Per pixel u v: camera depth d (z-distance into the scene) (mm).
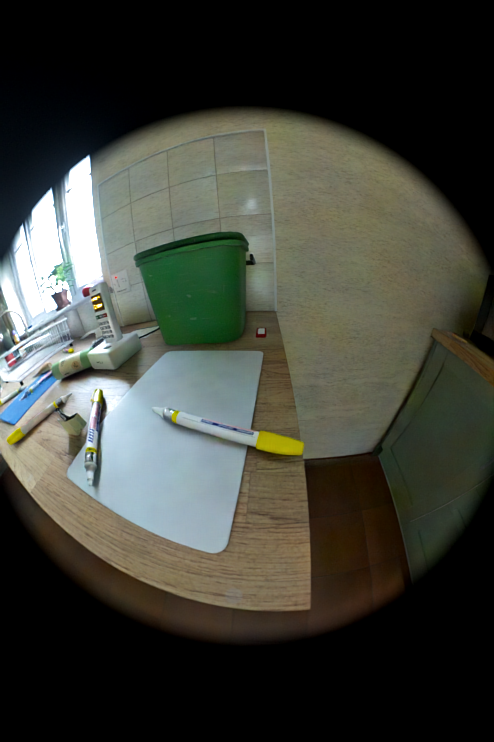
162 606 309
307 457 1014
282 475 126
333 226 350
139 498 106
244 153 235
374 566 392
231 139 204
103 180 238
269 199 325
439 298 378
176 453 146
